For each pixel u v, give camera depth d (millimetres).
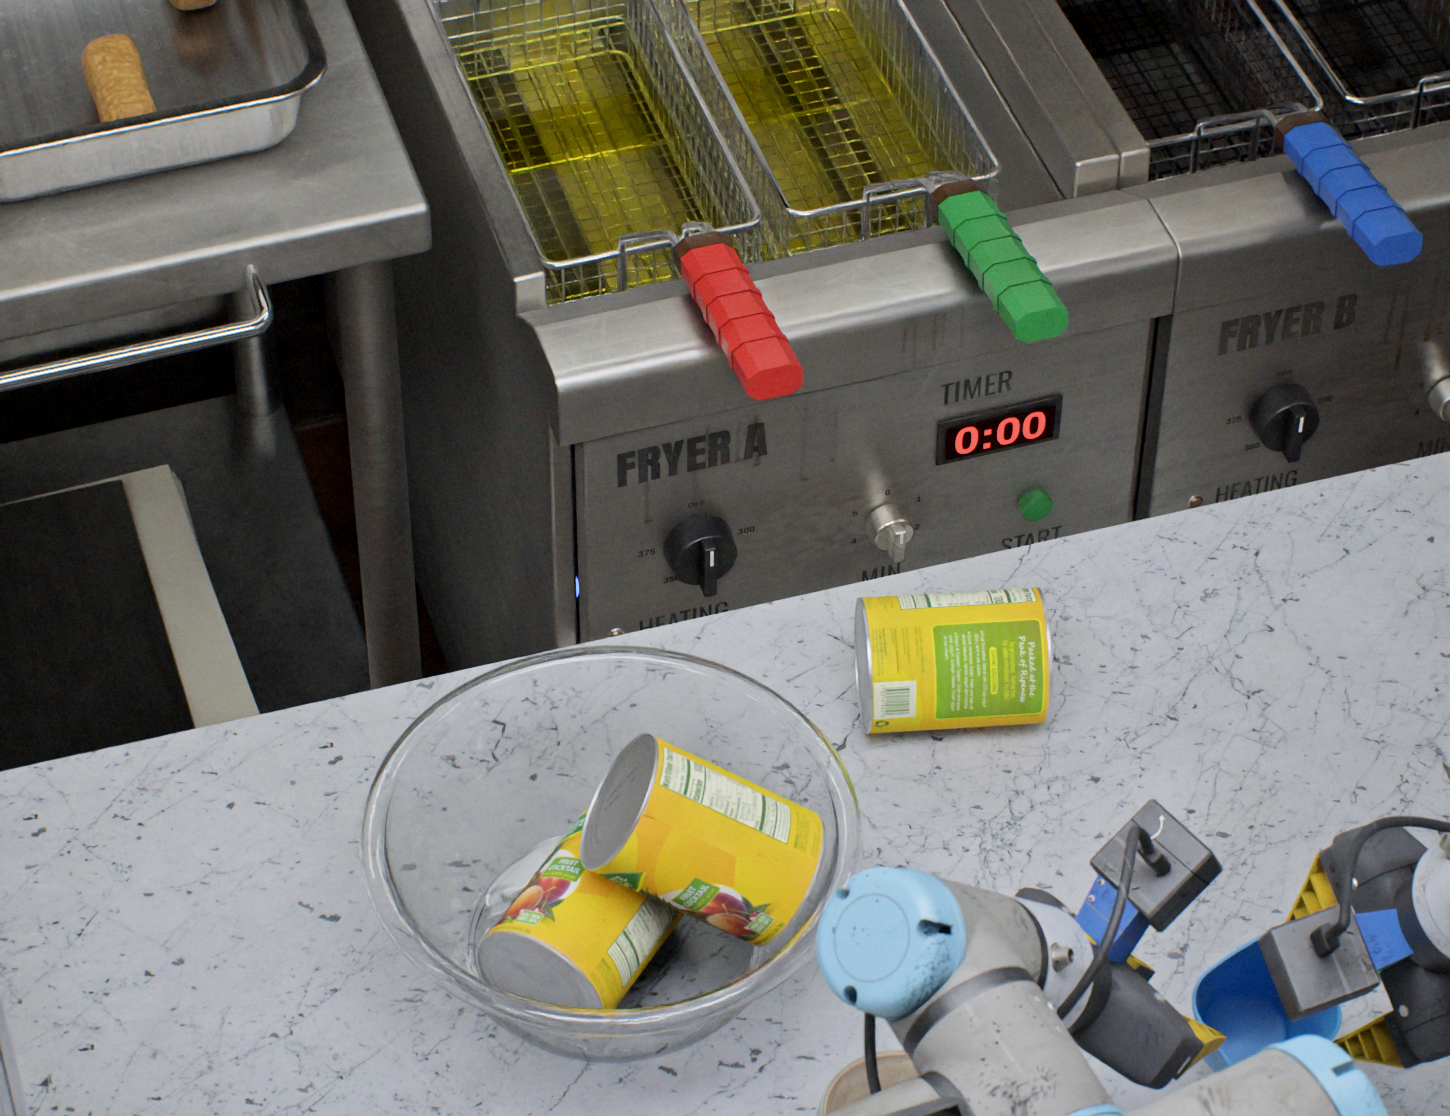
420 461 2849
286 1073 1919
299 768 2066
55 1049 1927
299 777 2062
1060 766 2075
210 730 2085
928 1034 1552
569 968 1887
